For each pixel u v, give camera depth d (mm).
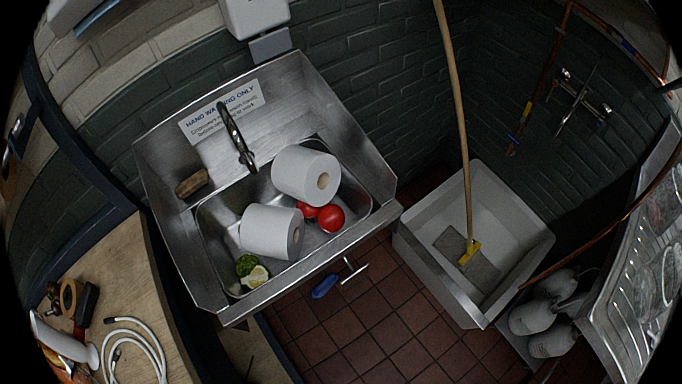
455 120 1380
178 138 534
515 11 744
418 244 1137
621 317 320
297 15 536
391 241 1419
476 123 1258
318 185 631
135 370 338
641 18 279
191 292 405
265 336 1056
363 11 622
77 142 349
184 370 354
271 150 665
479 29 938
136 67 388
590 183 808
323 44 638
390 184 551
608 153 678
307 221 699
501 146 1186
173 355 368
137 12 317
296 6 518
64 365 218
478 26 930
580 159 817
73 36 237
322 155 584
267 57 465
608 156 683
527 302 962
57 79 257
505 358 1020
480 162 1352
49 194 358
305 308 1253
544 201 1087
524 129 1014
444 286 1040
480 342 1088
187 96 509
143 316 406
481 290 1175
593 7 459
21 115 136
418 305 1227
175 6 362
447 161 1631
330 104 596
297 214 612
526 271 1020
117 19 298
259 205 611
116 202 490
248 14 391
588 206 854
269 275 603
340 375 1067
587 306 372
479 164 1345
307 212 651
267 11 407
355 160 631
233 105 573
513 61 886
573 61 653
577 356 917
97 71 330
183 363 363
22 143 157
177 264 416
